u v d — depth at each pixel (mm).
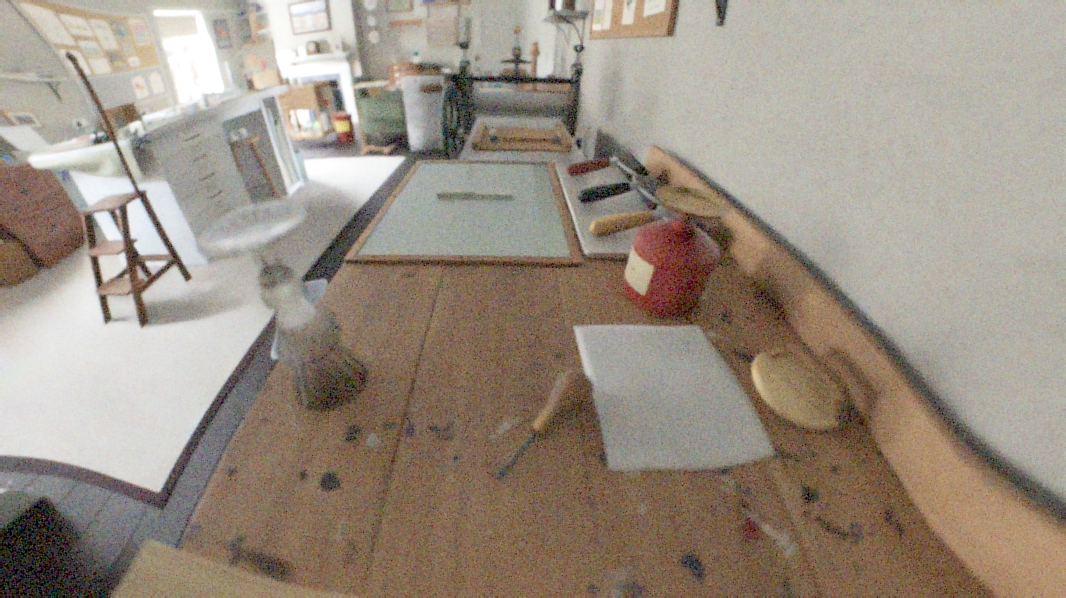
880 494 202
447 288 409
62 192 2011
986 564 148
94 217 2483
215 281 1845
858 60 276
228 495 207
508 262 450
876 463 224
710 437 257
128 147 1314
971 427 182
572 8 1540
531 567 189
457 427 266
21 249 1767
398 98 3845
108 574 659
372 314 370
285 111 3943
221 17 4151
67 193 2182
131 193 1446
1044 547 133
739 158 515
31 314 1511
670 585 177
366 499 218
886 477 212
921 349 232
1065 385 145
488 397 289
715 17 536
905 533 175
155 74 3248
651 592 175
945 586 149
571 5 1529
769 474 231
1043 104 153
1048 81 152
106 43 2546
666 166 696
